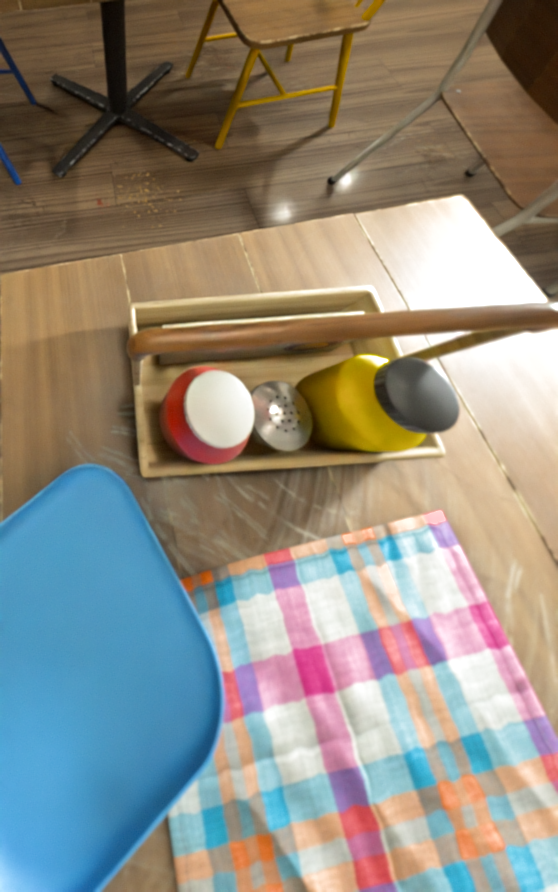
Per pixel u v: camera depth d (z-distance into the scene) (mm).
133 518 319
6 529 318
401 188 1332
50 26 1944
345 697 264
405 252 435
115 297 424
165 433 312
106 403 369
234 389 237
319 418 302
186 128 1531
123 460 344
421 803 240
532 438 337
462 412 350
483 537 305
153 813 232
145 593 296
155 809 234
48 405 371
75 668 277
